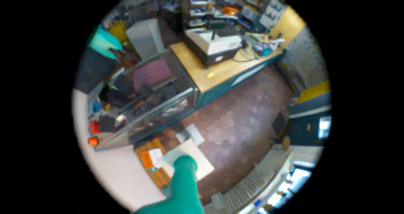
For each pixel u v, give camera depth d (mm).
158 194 540
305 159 506
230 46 496
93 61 252
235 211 541
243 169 1177
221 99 1546
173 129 1272
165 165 315
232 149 1284
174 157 335
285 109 1749
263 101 1686
